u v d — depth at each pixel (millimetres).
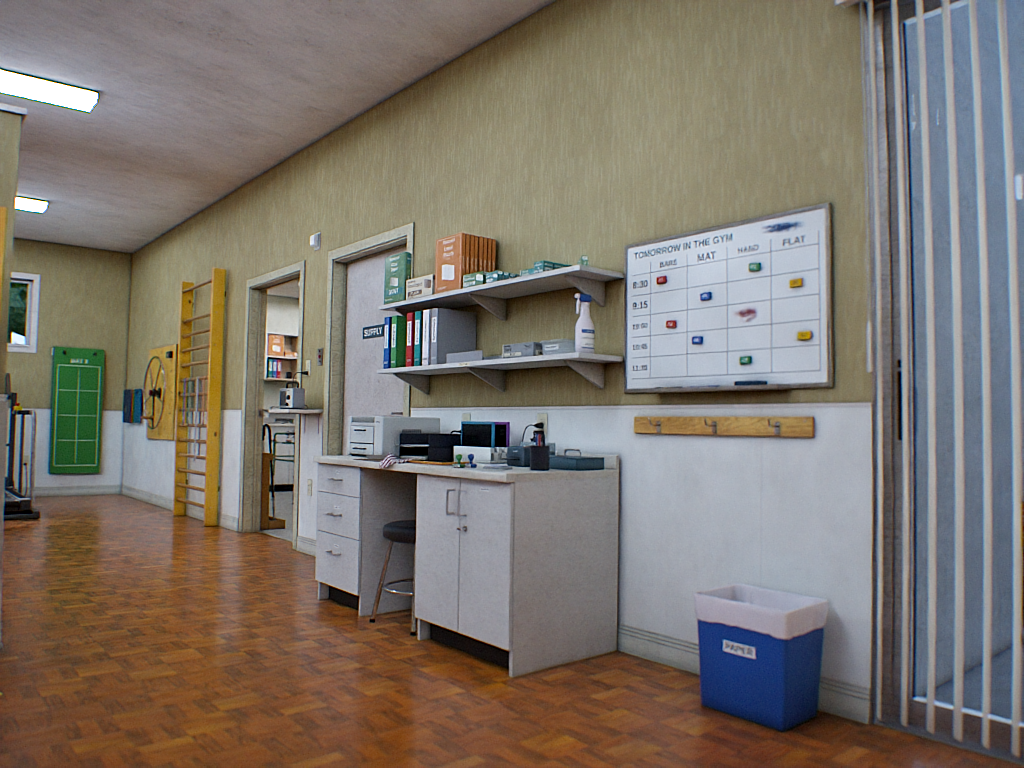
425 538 3347
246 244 6749
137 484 9058
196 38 4197
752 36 2918
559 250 3690
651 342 3221
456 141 4382
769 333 2801
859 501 2521
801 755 2211
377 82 4757
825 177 2670
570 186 3652
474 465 3288
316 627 3559
